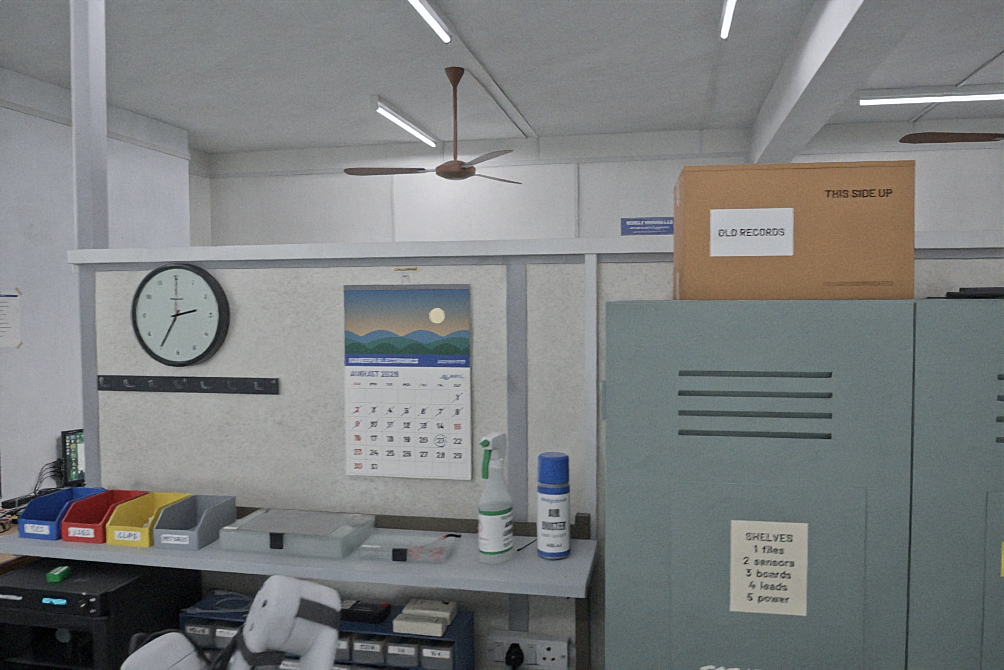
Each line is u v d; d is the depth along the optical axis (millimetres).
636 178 5693
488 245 1702
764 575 1154
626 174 5706
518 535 1678
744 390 1150
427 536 1677
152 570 1613
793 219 1239
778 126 4176
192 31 3460
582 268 1683
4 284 3955
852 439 1123
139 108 4840
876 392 1113
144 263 1893
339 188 6158
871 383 1114
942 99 4431
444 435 1749
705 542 1169
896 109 4981
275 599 978
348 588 1827
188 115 5043
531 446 1723
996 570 1089
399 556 1501
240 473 1870
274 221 6283
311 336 1817
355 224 6145
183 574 1718
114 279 1916
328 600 1017
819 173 1229
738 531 1158
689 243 1264
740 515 1157
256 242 6323
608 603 1205
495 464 1509
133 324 1864
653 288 1655
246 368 1854
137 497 1735
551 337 1703
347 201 6150
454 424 1743
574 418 1701
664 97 4686
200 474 1892
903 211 1213
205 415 1882
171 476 1909
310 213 6217
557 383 1705
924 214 5313
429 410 1754
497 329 1727
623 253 1660
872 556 1124
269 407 1847
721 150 5564
